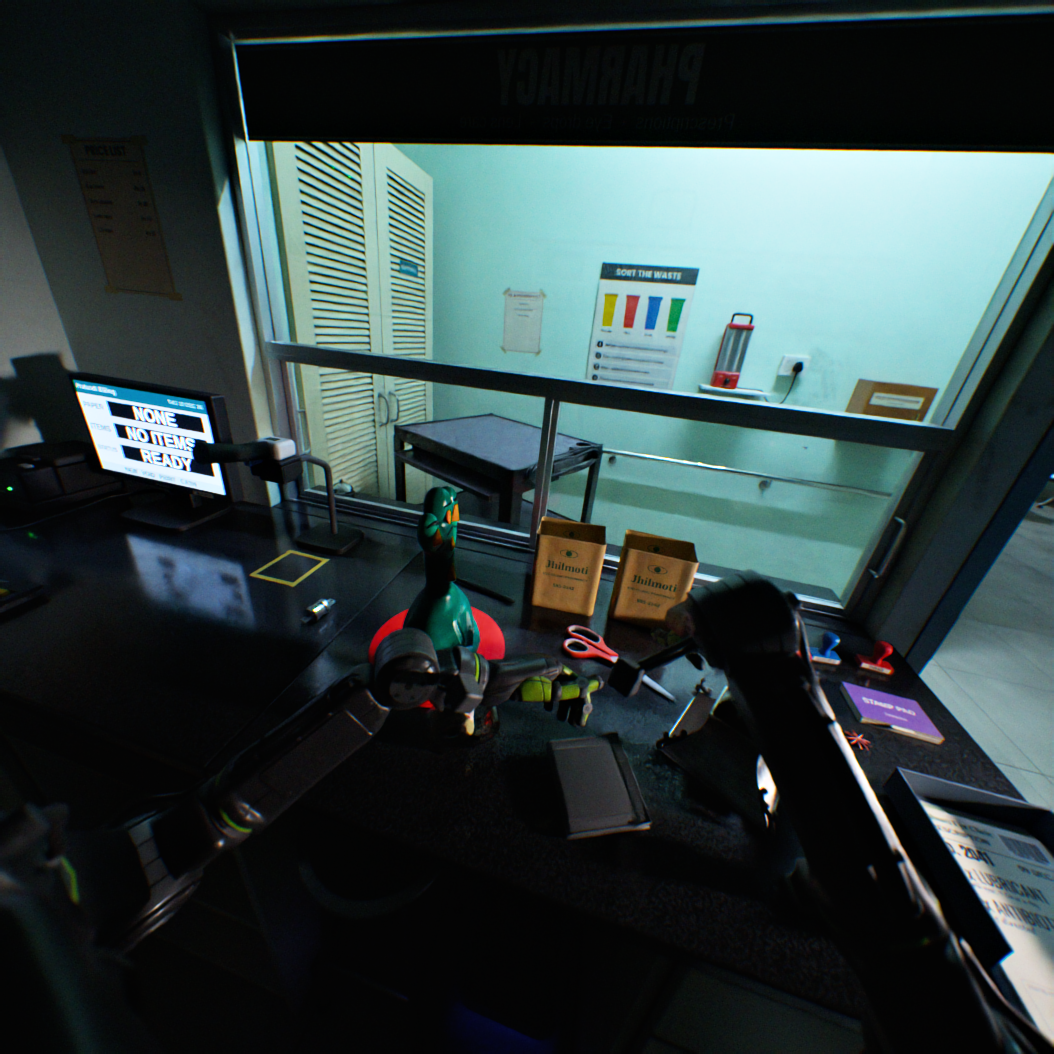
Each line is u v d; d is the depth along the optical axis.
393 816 0.443
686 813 0.476
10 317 0.952
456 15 0.653
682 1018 0.441
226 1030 0.858
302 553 0.898
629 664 0.335
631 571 0.743
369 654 0.633
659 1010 0.462
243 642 0.648
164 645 0.627
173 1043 0.837
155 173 0.829
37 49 0.795
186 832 0.352
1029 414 0.626
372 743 0.516
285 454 0.738
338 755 0.393
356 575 0.843
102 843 0.271
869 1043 0.245
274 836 0.694
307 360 0.953
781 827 0.472
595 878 0.410
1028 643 2.419
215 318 0.921
